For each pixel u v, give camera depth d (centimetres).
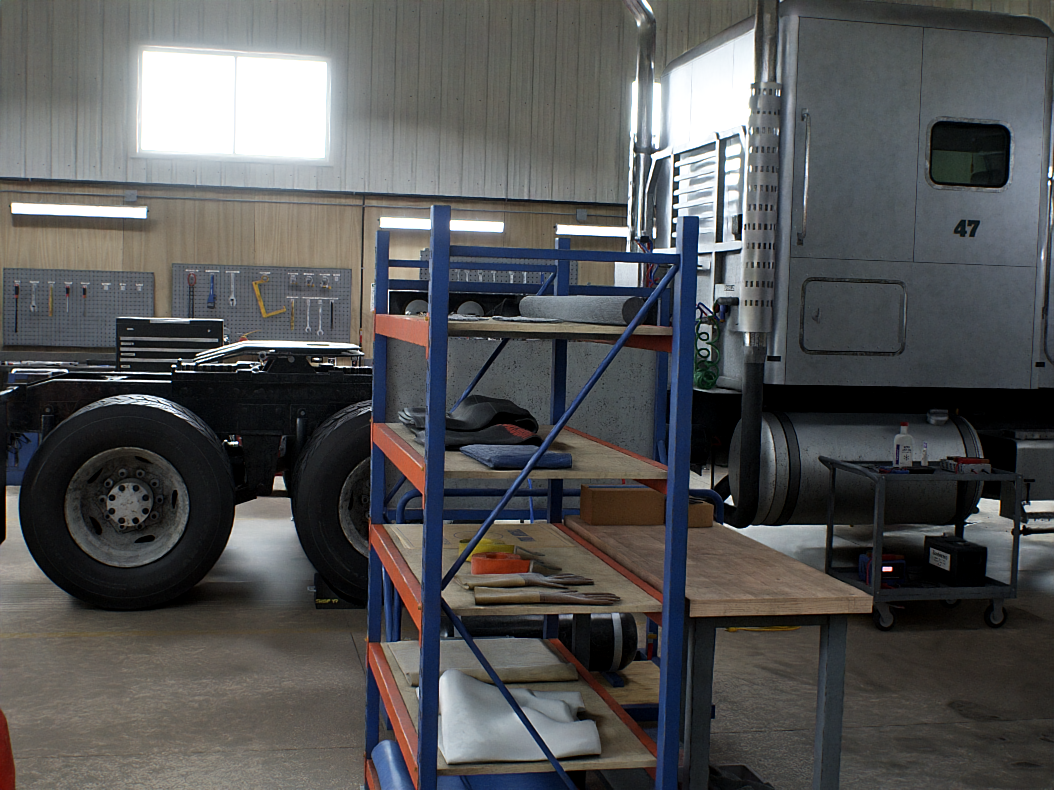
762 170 733.1
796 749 496.0
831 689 337.5
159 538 700.1
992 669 615.6
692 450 783.7
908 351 763.3
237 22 1297.8
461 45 1342.1
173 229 1297.6
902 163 754.5
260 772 455.7
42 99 1266.6
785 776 466.8
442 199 1348.4
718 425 818.1
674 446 319.6
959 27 755.9
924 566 728.7
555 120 1367.9
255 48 1300.8
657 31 1382.9
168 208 1295.3
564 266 438.7
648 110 948.9
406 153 1339.7
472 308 527.2
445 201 1349.1
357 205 1330.0
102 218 1283.6
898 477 675.1
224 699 536.9
